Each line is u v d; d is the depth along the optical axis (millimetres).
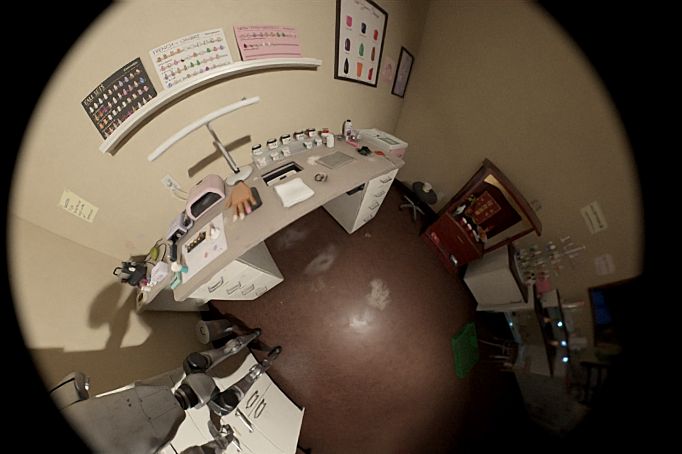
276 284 922
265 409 245
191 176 377
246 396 259
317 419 347
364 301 932
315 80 346
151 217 277
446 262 987
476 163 516
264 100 338
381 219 1314
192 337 442
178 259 308
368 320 853
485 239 615
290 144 597
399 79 428
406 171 1335
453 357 513
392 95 590
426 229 1148
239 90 227
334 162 553
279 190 422
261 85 260
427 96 465
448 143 652
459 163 676
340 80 386
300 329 822
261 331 776
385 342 745
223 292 475
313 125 629
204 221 399
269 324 825
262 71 199
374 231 1242
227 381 266
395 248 1153
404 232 1240
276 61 163
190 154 300
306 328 828
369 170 532
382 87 496
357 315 879
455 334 645
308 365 664
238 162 541
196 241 340
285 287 986
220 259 323
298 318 867
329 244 1175
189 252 325
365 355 701
